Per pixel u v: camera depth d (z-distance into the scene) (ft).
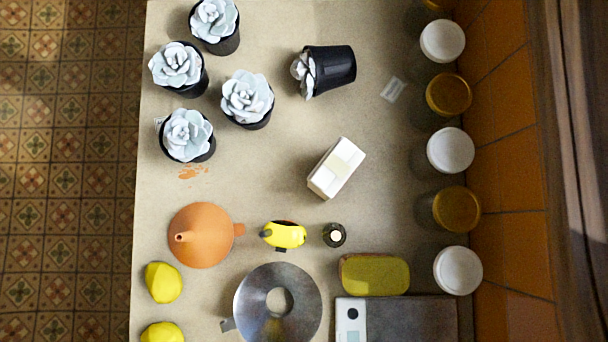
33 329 4.928
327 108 2.316
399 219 2.208
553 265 1.447
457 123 2.286
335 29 2.391
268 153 2.281
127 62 5.455
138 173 2.279
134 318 2.154
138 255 2.207
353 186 2.242
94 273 5.021
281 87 2.342
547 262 1.484
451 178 2.238
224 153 2.287
